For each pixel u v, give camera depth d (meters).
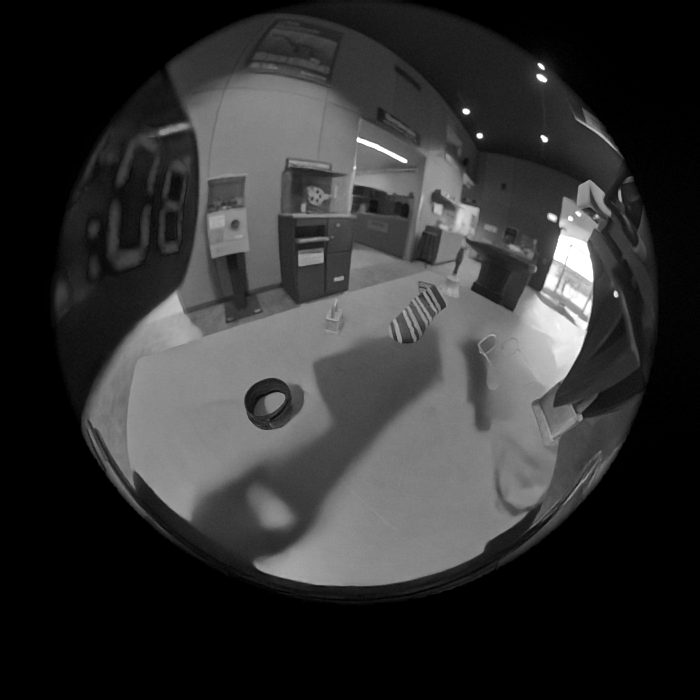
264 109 0.798
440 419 0.170
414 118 1.790
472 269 4.089
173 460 0.053
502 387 0.201
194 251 1.144
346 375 0.231
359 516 0.070
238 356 0.225
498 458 0.100
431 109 1.809
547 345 0.290
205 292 1.387
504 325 0.375
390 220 3.721
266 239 1.633
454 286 0.491
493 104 1.090
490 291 1.601
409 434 0.155
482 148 3.368
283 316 0.333
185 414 0.114
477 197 4.657
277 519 0.053
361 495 0.091
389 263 3.316
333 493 0.092
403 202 5.578
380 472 0.115
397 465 0.122
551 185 2.110
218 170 0.934
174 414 0.104
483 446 0.123
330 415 0.174
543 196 2.569
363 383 0.221
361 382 0.222
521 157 2.474
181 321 1.173
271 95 0.712
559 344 1.316
